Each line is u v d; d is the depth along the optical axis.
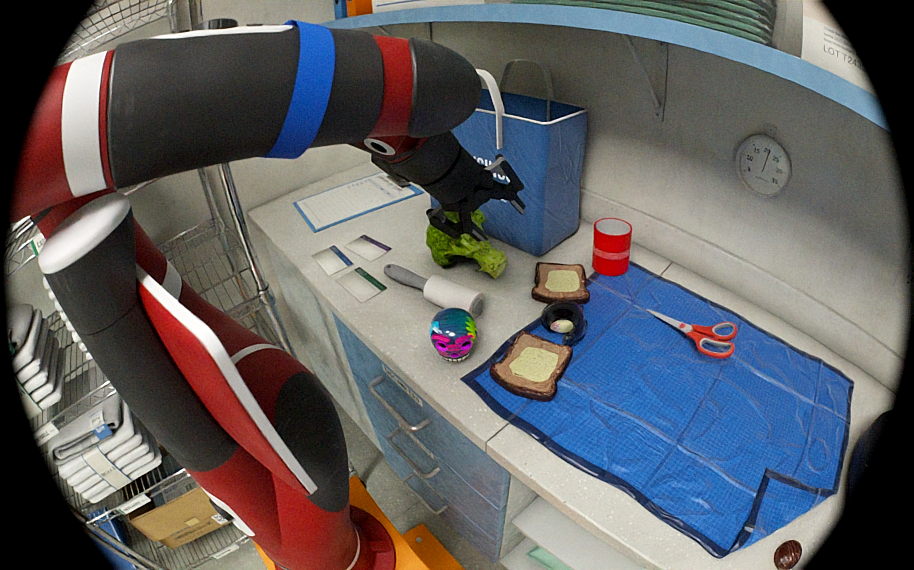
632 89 0.767
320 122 0.235
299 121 0.225
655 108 0.740
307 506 0.344
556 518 0.795
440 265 0.896
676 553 0.372
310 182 1.327
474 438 0.577
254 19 0.925
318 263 0.927
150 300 0.186
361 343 0.819
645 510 0.436
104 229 0.162
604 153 0.904
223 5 0.832
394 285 0.849
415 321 0.761
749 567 0.316
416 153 0.461
